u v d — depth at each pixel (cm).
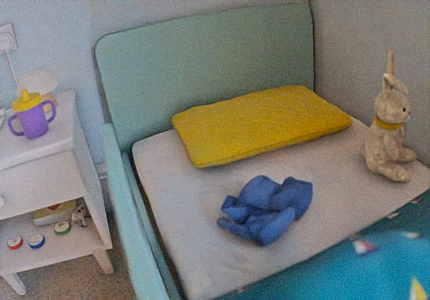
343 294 32.5
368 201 68.0
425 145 82.6
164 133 107.6
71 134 68.6
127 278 94.0
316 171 80.2
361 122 99.1
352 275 33.1
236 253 62.0
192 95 110.4
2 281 92.4
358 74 103.5
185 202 77.0
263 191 68.6
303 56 118.7
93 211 79.8
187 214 73.1
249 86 116.4
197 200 77.1
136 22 98.0
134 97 103.6
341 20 102.2
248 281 55.9
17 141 69.4
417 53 76.1
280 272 54.6
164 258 68.6
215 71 109.4
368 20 90.1
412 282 32.3
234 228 63.3
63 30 90.6
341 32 104.5
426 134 81.3
